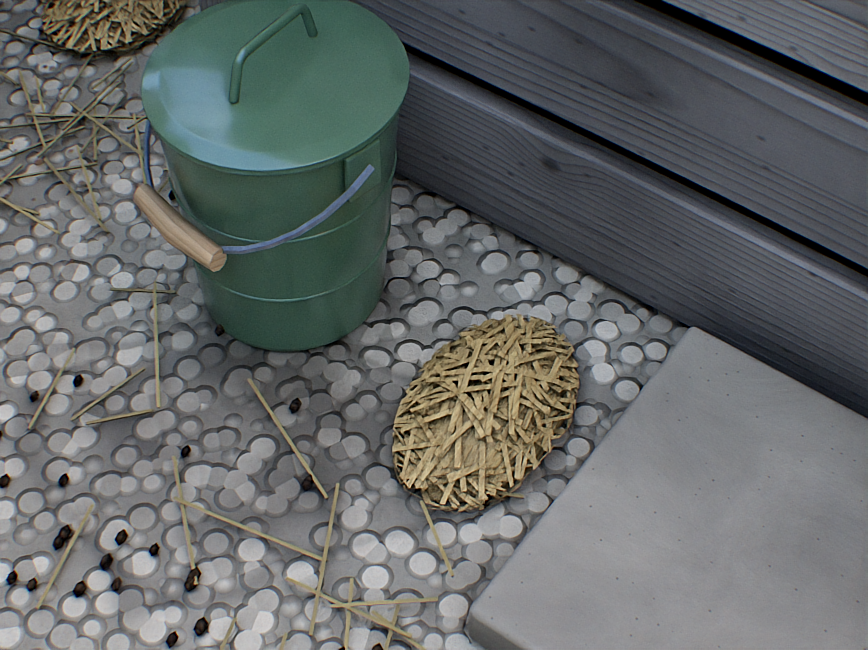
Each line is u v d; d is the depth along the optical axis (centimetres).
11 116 151.8
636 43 117.5
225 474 122.4
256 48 117.5
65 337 132.2
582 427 125.3
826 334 121.8
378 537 118.4
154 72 121.5
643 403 121.5
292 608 114.2
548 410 121.9
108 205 143.2
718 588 110.2
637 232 128.9
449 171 139.6
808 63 108.3
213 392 128.0
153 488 121.5
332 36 123.5
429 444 120.3
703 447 118.6
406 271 137.1
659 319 133.0
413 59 136.4
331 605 113.5
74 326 133.0
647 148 122.9
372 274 129.7
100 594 115.0
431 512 119.9
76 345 131.5
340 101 118.3
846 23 104.4
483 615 109.2
